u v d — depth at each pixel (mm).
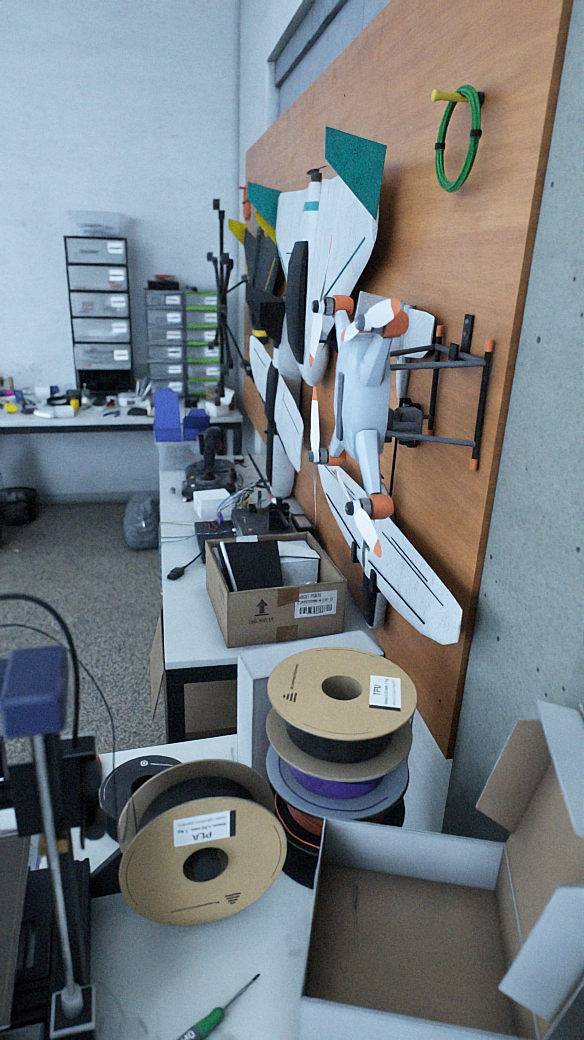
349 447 976
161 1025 732
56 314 3835
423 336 1103
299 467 1761
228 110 3620
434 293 1095
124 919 846
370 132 1380
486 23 895
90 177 3614
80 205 3654
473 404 974
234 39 3504
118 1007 748
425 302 1133
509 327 867
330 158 1150
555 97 766
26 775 627
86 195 3642
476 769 1032
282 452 2212
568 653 783
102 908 859
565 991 563
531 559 854
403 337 1188
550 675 822
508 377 885
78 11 3336
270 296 2070
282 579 1543
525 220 820
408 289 1207
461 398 1012
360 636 1081
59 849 597
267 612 1424
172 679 1393
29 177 3560
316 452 1131
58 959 752
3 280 3719
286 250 1956
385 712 837
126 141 3583
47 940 770
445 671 1110
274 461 2228
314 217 1612
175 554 1865
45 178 3575
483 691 999
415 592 1076
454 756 1111
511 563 904
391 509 909
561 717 669
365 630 1521
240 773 825
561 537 788
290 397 1902
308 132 1914
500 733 952
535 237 822
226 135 3662
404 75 1187
